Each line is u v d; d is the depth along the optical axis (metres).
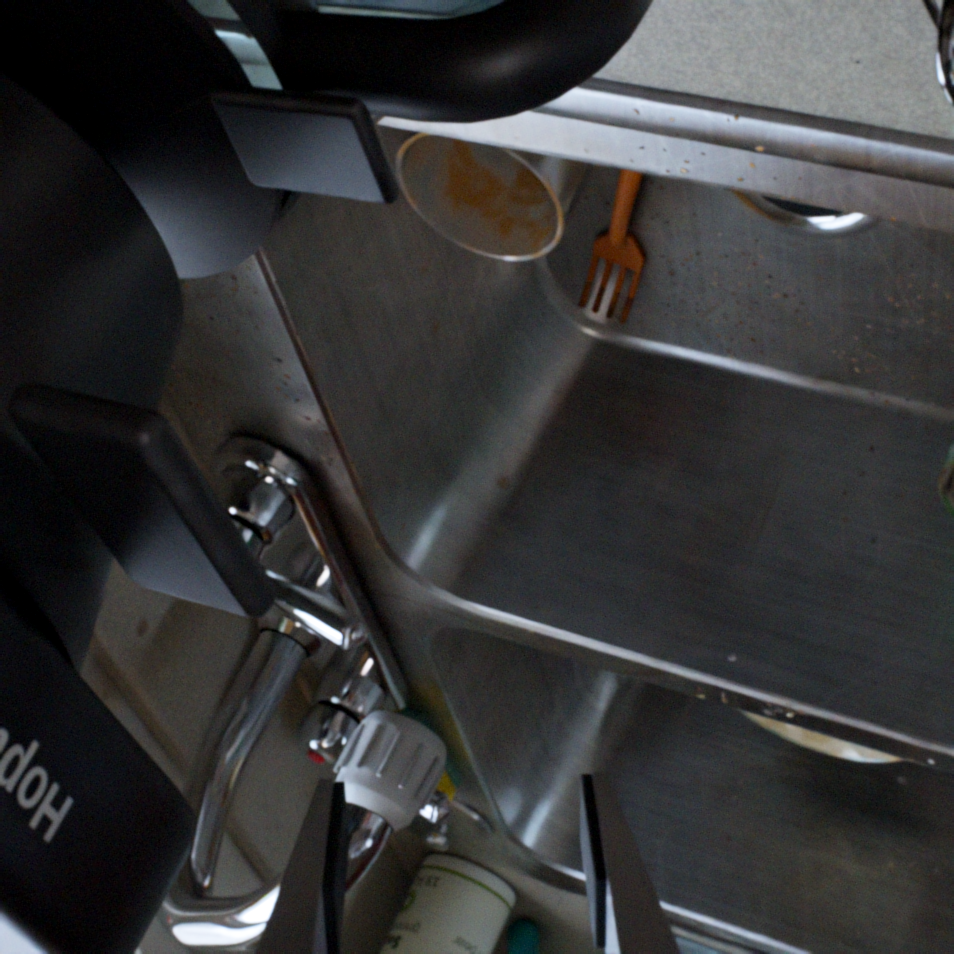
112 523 0.262
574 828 1.190
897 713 0.802
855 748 1.089
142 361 0.292
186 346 0.777
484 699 1.051
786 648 0.832
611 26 0.298
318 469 0.823
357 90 0.304
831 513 0.866
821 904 1.126
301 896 0.261
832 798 1.164
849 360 0.879
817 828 1.155
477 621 0.890
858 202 0.515
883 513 0.860
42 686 0.252
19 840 0.254
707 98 0.509
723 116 0.508
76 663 0.278
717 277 0.870
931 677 0.807
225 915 0.690
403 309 0.808
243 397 0.795
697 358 0.932
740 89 0.501
